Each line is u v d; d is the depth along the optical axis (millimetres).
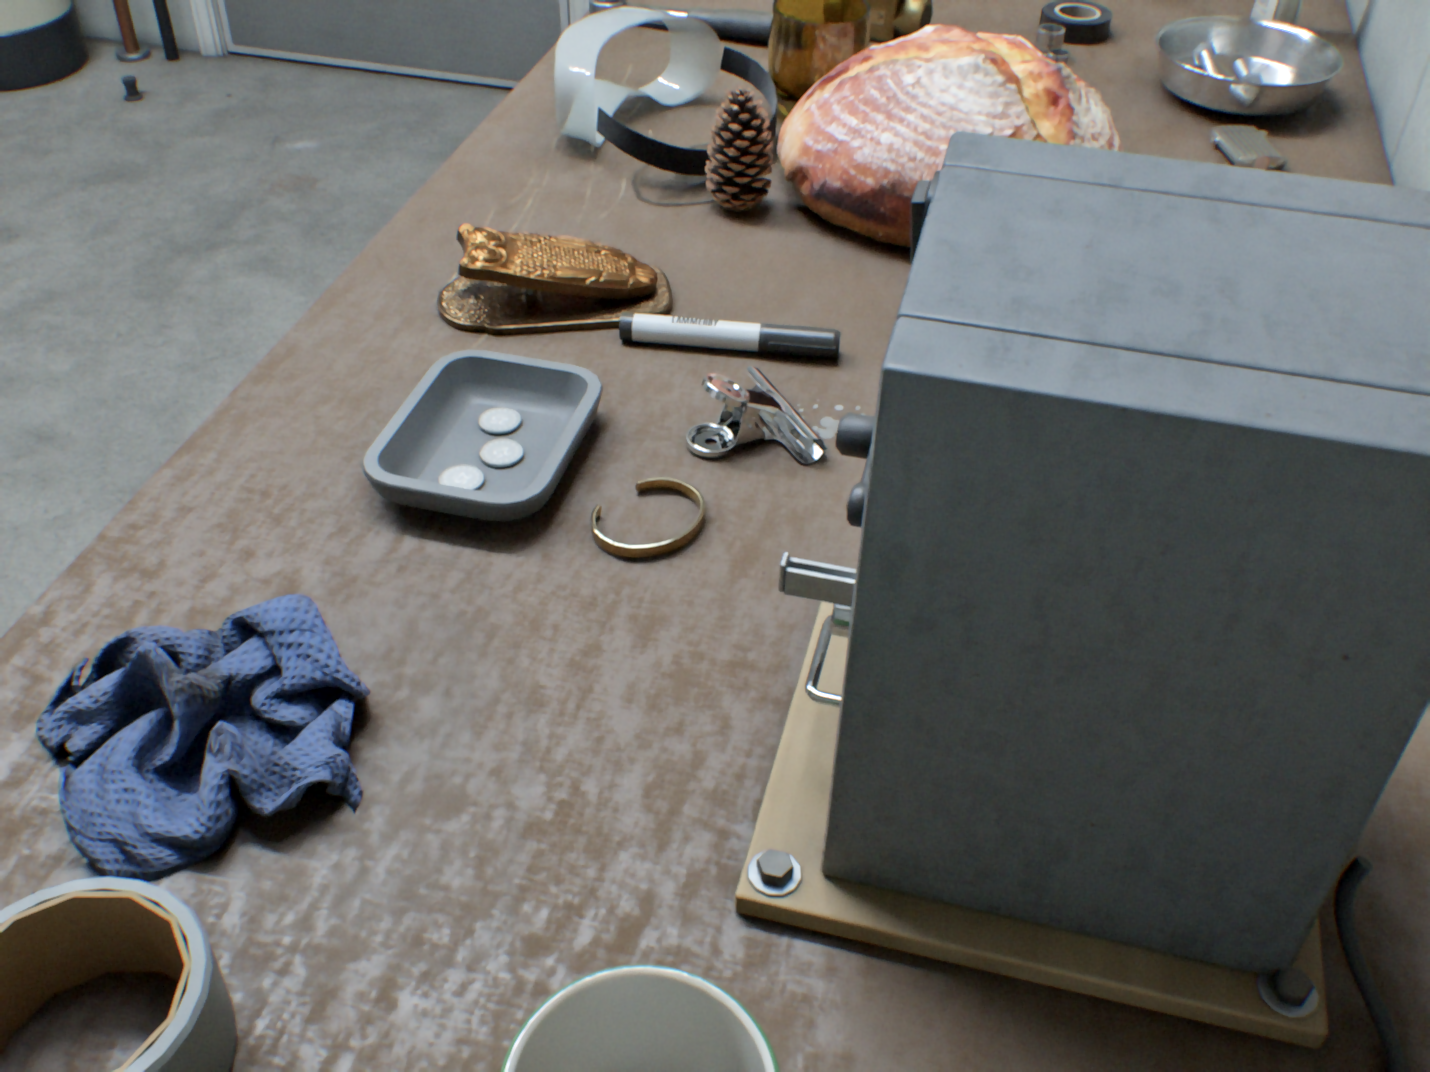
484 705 621
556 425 781
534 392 793
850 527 722
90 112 3181
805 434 754
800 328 837
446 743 604
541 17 3178
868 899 532
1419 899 552
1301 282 426
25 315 2508
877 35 1236
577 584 684
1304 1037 497
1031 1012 510
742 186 978
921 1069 492
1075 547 408
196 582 680
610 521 722
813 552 706
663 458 764
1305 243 445
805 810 565
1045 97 916
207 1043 463
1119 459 385
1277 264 435
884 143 911
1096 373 385
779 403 776
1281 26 1181
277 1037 497
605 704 623
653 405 803
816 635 643
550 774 592
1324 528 382
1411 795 592
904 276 923
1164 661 427
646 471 755
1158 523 395
